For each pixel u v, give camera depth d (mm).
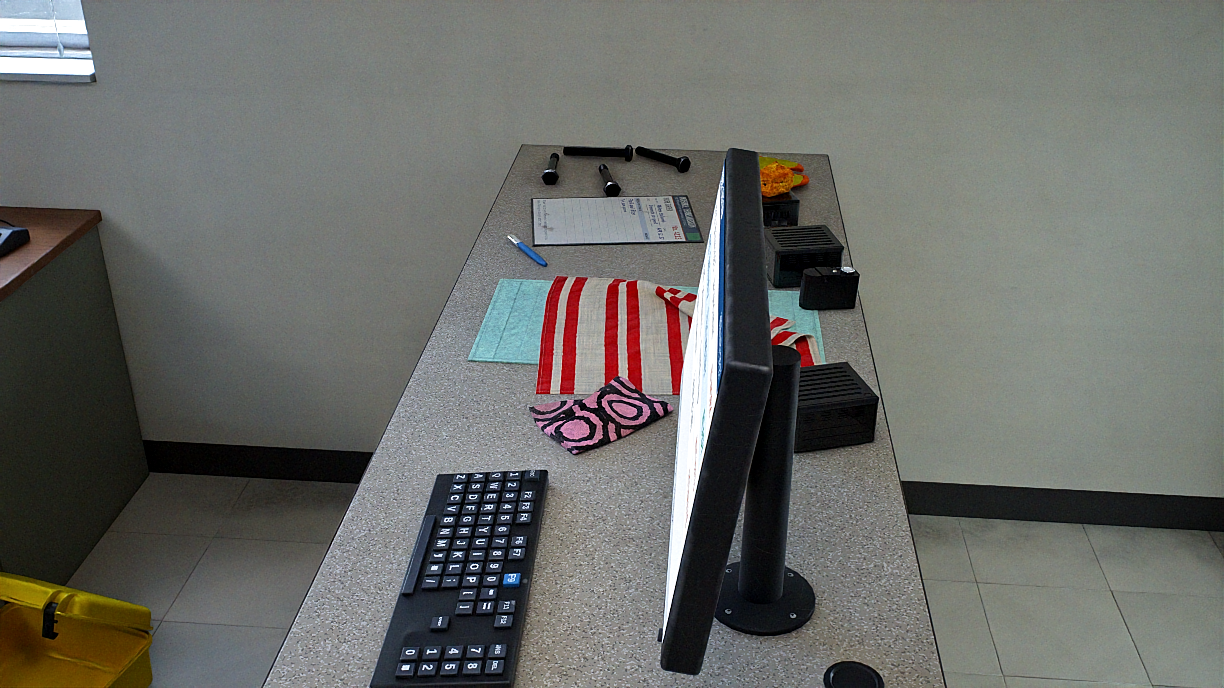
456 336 1833
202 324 2946
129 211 2818
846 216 2667
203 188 2774
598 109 2603
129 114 2704
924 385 2848
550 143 2648
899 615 1271
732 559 1354
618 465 1522
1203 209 2588
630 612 1274
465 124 2645
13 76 2664
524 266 2066
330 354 2953
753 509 1220
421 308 2871
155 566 2821
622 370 1736
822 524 1413
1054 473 2930
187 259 2865
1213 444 2854
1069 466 2917
